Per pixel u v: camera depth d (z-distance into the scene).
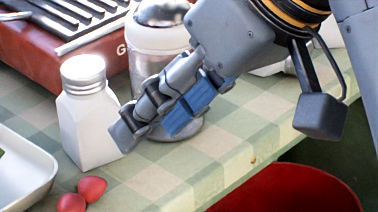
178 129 0.633
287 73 0.859
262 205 1.508
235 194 1.475
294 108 0.817
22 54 0.826
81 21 0.813
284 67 0.849
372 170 1.493
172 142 0.778
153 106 0.561
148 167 0.747
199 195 0.734
